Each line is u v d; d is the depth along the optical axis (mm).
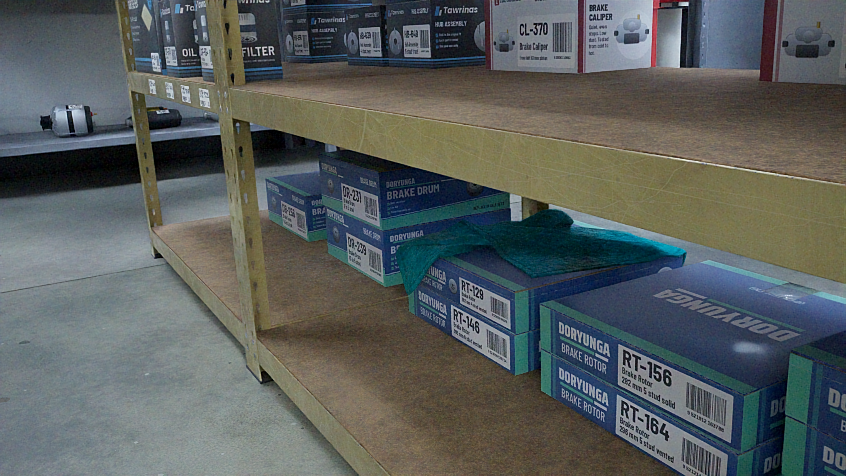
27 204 2866
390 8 1558
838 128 502
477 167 603
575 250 1219
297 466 1050
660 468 865
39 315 1682
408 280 1303
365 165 1521
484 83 1031
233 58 1206
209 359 1412
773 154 419
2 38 3316
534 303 1096
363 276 1589
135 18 1840
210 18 1196
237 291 1530
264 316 1323
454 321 1239
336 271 1630
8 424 1202
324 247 1817
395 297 1456
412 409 1024
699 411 811
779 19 848
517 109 697
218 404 1238
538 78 1081
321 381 1118
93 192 3041
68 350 1482
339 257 1709
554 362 1023
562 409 1007
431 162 666
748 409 764
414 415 1008
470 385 1086
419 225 1524
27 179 3403
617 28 1169
